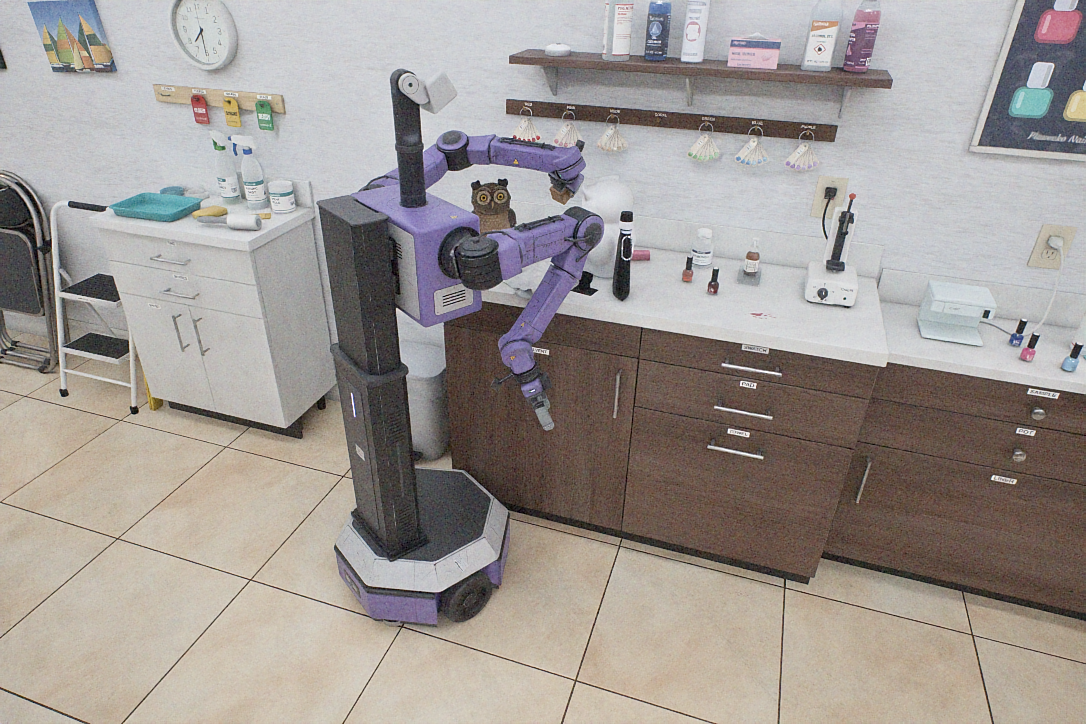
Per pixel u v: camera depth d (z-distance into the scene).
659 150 2.135
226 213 2.560
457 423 2.292
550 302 1.711
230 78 2.496
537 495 2.332
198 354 2.696
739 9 1.888
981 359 1.824
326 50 2.328
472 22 2.131
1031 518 1.952
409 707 1.857
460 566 1.995
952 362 1.810
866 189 2.001
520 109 2.197
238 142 2.503
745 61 1.836
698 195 2.163
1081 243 1.894
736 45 1.824
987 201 1.918
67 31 2.592
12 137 2.975
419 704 1.865
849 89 1.769
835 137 1.950
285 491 2.579
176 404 3.000
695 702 1.882
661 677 1.945
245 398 2.731
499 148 1.948
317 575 2.239
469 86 2.230
